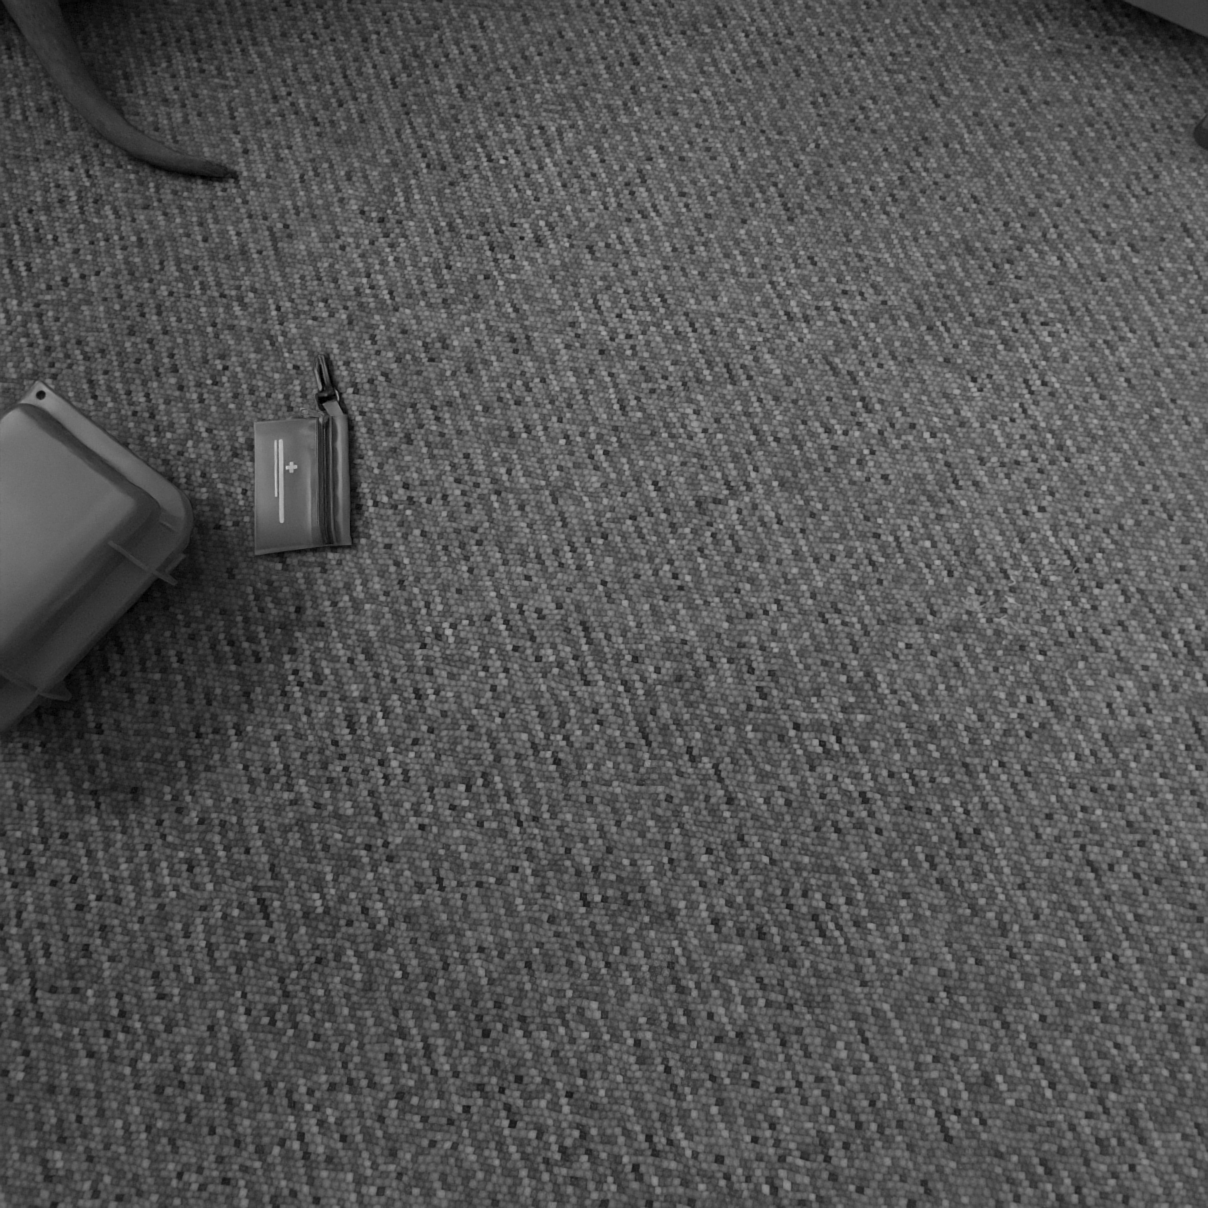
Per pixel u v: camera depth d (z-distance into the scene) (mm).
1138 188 927
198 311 879
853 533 826
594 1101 703
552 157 929
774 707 784
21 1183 684
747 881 746
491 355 870
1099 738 780
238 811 756
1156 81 963
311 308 881
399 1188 686
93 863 744
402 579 810
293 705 780
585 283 891
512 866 747
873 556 821
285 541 809
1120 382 869
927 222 914
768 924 738
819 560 819
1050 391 866
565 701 783
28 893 738
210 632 796
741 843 754
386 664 790
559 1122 698
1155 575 819
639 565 816
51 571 695
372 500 830
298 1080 704
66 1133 693
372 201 913
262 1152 691
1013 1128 701
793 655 796
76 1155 689
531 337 875
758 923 738
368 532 822
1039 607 810
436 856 749
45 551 700
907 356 874
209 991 720
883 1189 689
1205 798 768
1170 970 732
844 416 857
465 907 739
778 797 764
